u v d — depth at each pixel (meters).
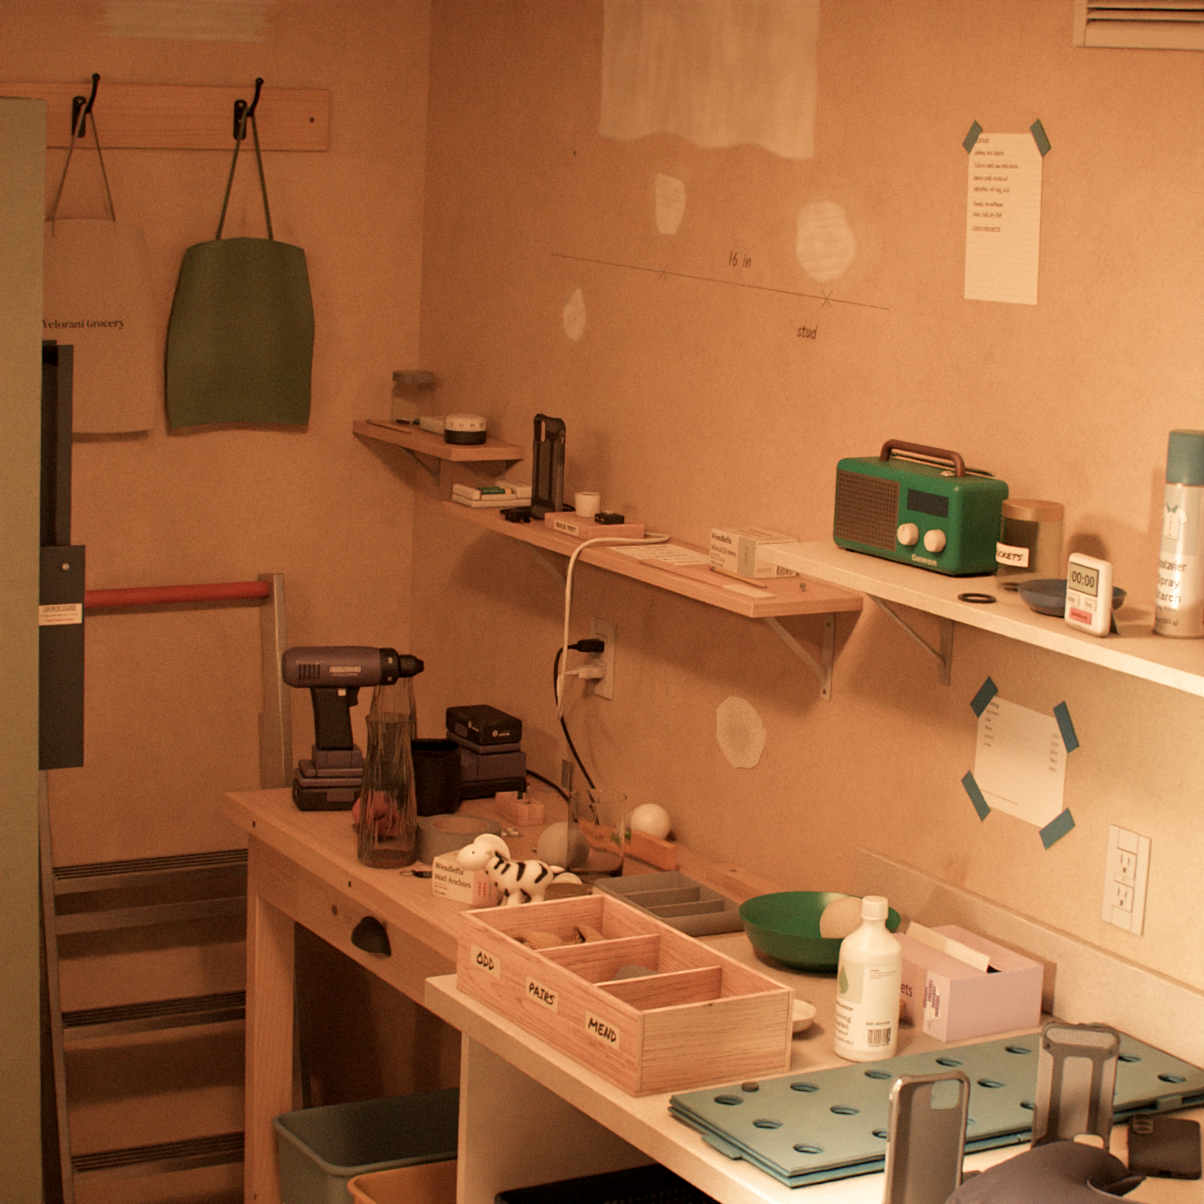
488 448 4.342
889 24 3.481
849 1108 2.892
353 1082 4.864
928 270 3.442
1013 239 3.290
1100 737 3.204
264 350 4.467
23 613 3.962
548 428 4.059
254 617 4.615
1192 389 3.035
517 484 4.248
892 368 3.520
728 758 3.901
